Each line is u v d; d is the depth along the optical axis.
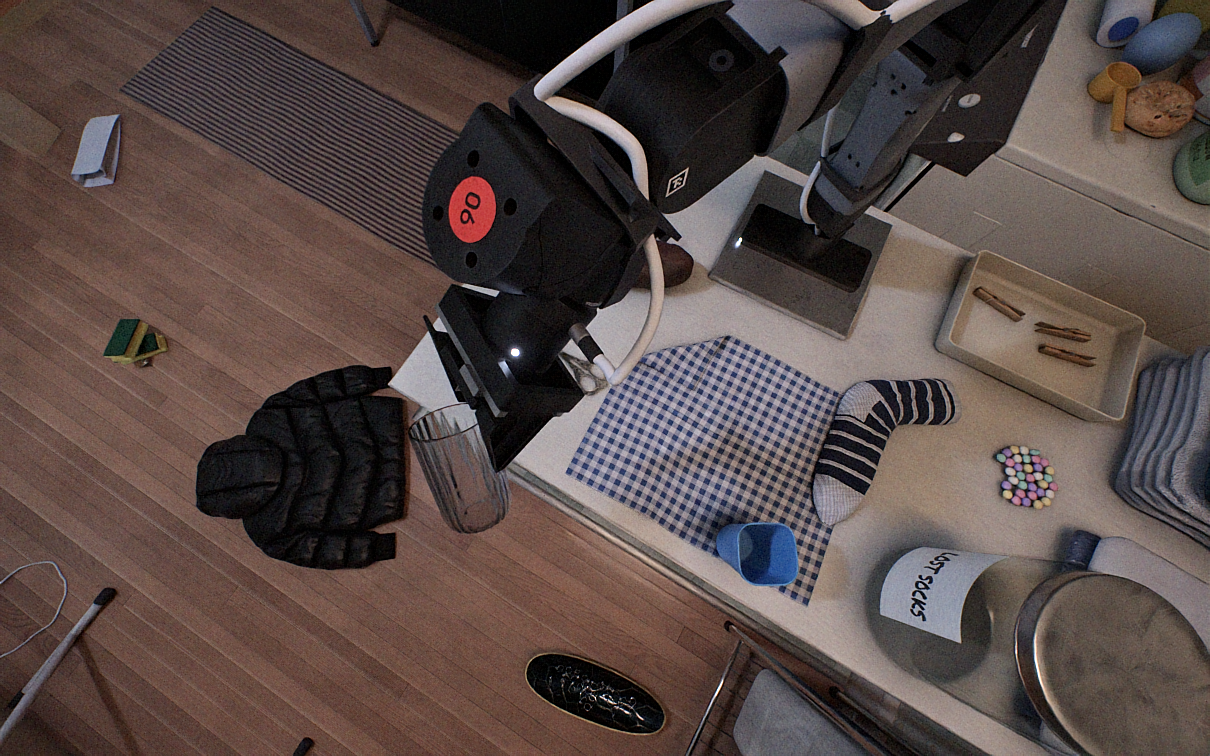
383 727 1.247
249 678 1.276
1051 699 0.326
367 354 1.534
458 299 0.279
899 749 1.047
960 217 0.727
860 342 0.615
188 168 1.725
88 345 1.533
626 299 0.629
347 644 1.301
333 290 1.596
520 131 0.177
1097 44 0.655
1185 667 0.333
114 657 1.286
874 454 0.551
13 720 1.000
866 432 0.559
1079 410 0.572
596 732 1.249
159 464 1.430
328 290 1.596
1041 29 0.665
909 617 0.451
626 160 0.219
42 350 1.526
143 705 1.256
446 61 1.877
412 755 1.231
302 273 1.612
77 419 1.465
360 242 1.648
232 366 1.518
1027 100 0.627
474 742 1.240
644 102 0.197
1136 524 0.555
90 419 1.466
